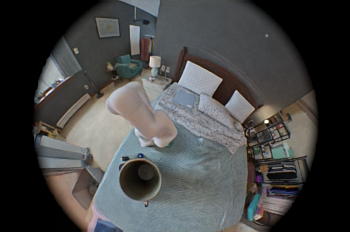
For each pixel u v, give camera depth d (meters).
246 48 0.361
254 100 0.776
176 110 0.753
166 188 0.394
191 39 0.575
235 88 0.852
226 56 0.587
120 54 1.255
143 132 0.193
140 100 0.156
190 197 0.383
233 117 1.125
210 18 0.263
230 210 0.304
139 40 1.410
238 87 0.811
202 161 0.556
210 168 0.545
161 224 0.207
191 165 0.537
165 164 0.494
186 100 0.893
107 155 0.780
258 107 0.808
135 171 0.372
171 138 0.286
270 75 0.377
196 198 0.383
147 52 1.857
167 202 0.330
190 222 0.240
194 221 0.249
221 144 0.744
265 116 0.855
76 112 0.790
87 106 0.986
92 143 0.745
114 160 0.385
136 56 1.859
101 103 1.169
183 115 0.755
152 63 0.883
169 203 0.328
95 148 0.736
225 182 0.497
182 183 0.433
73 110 0.685
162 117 0.214
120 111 0.129
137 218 0.197
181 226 0.213
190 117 0.763
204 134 0.696
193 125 0.721
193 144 0.651
